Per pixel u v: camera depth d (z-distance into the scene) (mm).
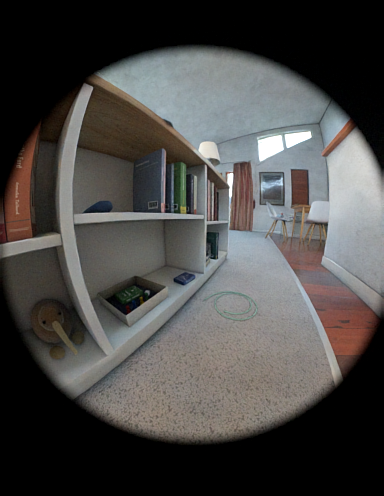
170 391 183
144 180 373
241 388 184
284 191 3188
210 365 257
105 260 432
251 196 3612
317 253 1284
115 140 291
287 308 451
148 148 379
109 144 303
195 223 634
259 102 1859
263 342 311
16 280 148
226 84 1447
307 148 2504
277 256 1224
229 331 376
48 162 193
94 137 244
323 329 285
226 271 894
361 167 332
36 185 181
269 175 3305
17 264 154
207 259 809
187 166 577
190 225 649
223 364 257
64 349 162
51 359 121
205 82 1406
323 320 327
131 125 240
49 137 156
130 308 360
